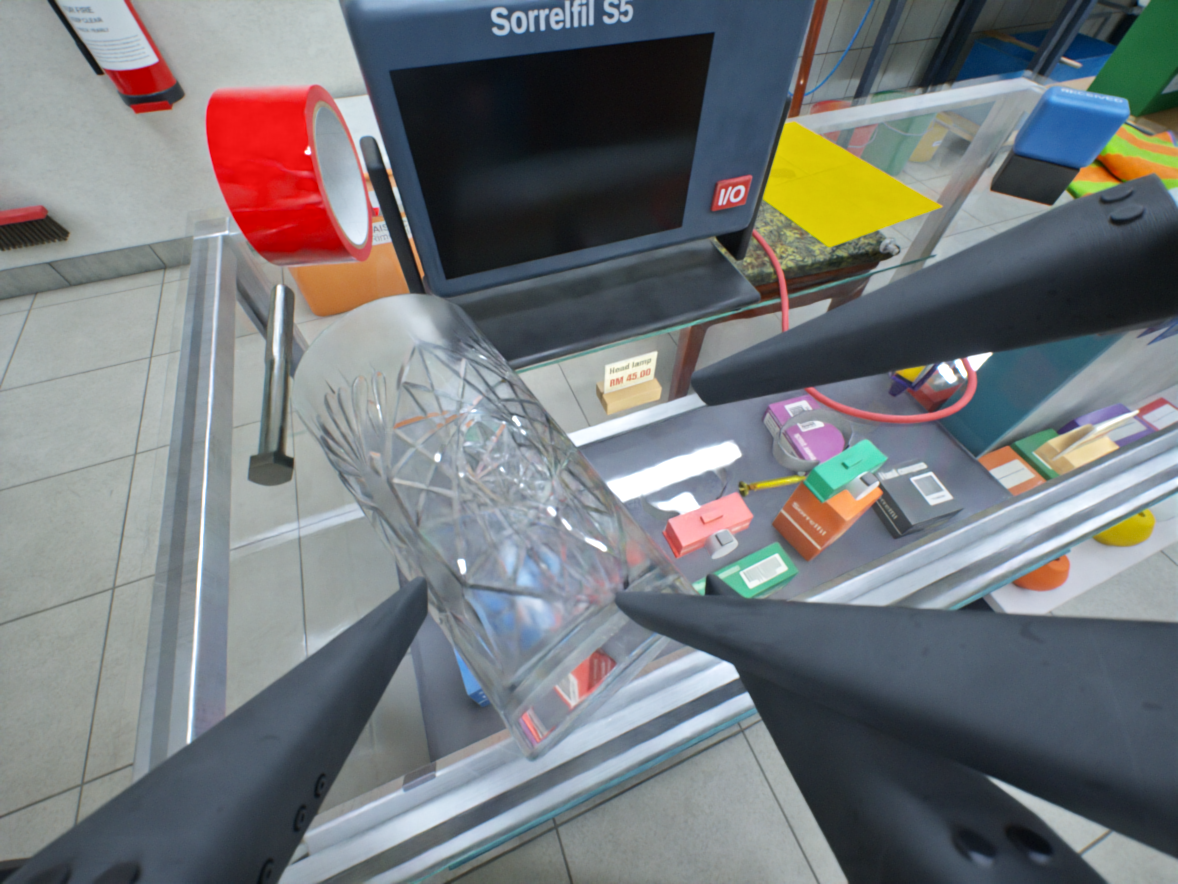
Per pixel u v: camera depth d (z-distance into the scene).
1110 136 0.360
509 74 0.191
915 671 0.067
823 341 0.128
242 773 0.073
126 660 1.055
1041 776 0.057
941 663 0.066
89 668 1.044
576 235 0.257
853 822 0.075
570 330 0.292
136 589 1.144
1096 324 0.102
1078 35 2.453
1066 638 0.060
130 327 1.655
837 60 2.259
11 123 1.419
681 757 0.972
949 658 0.065
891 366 0.126
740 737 0.994
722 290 0.317
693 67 0.216
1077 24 1.981
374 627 0.119
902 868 0.065
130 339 1.622
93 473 1.322
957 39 2.379
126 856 0.059
